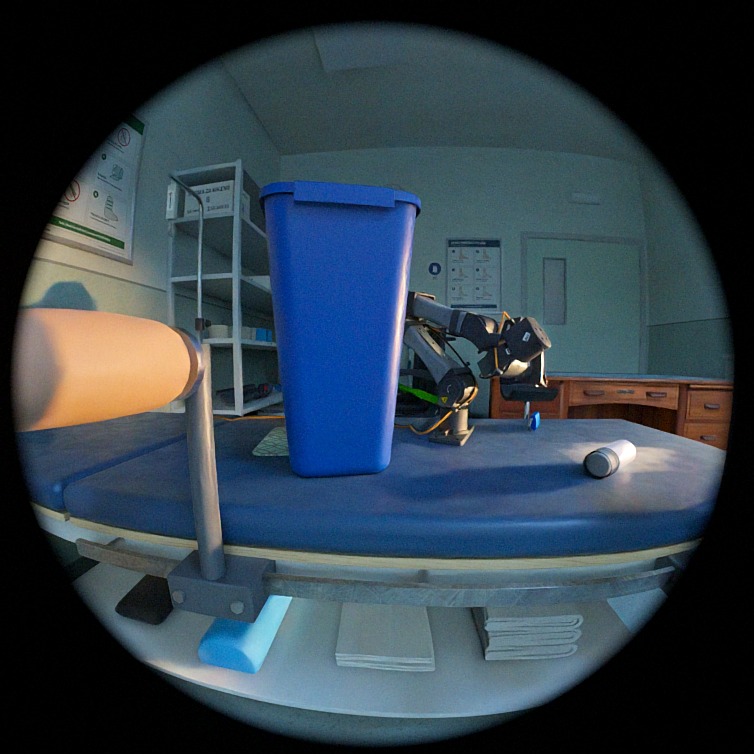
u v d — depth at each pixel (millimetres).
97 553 378
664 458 532
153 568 370
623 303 2910
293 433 458
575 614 545
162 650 557
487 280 2999
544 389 1171
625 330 2929
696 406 1400
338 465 473
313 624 687
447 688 518
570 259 2923
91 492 398
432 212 2995
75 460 511
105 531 403
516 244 2954
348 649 591
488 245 2972
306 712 647
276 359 3141
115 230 1203
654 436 698
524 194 2906
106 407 183
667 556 340
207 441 327
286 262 405
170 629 625
